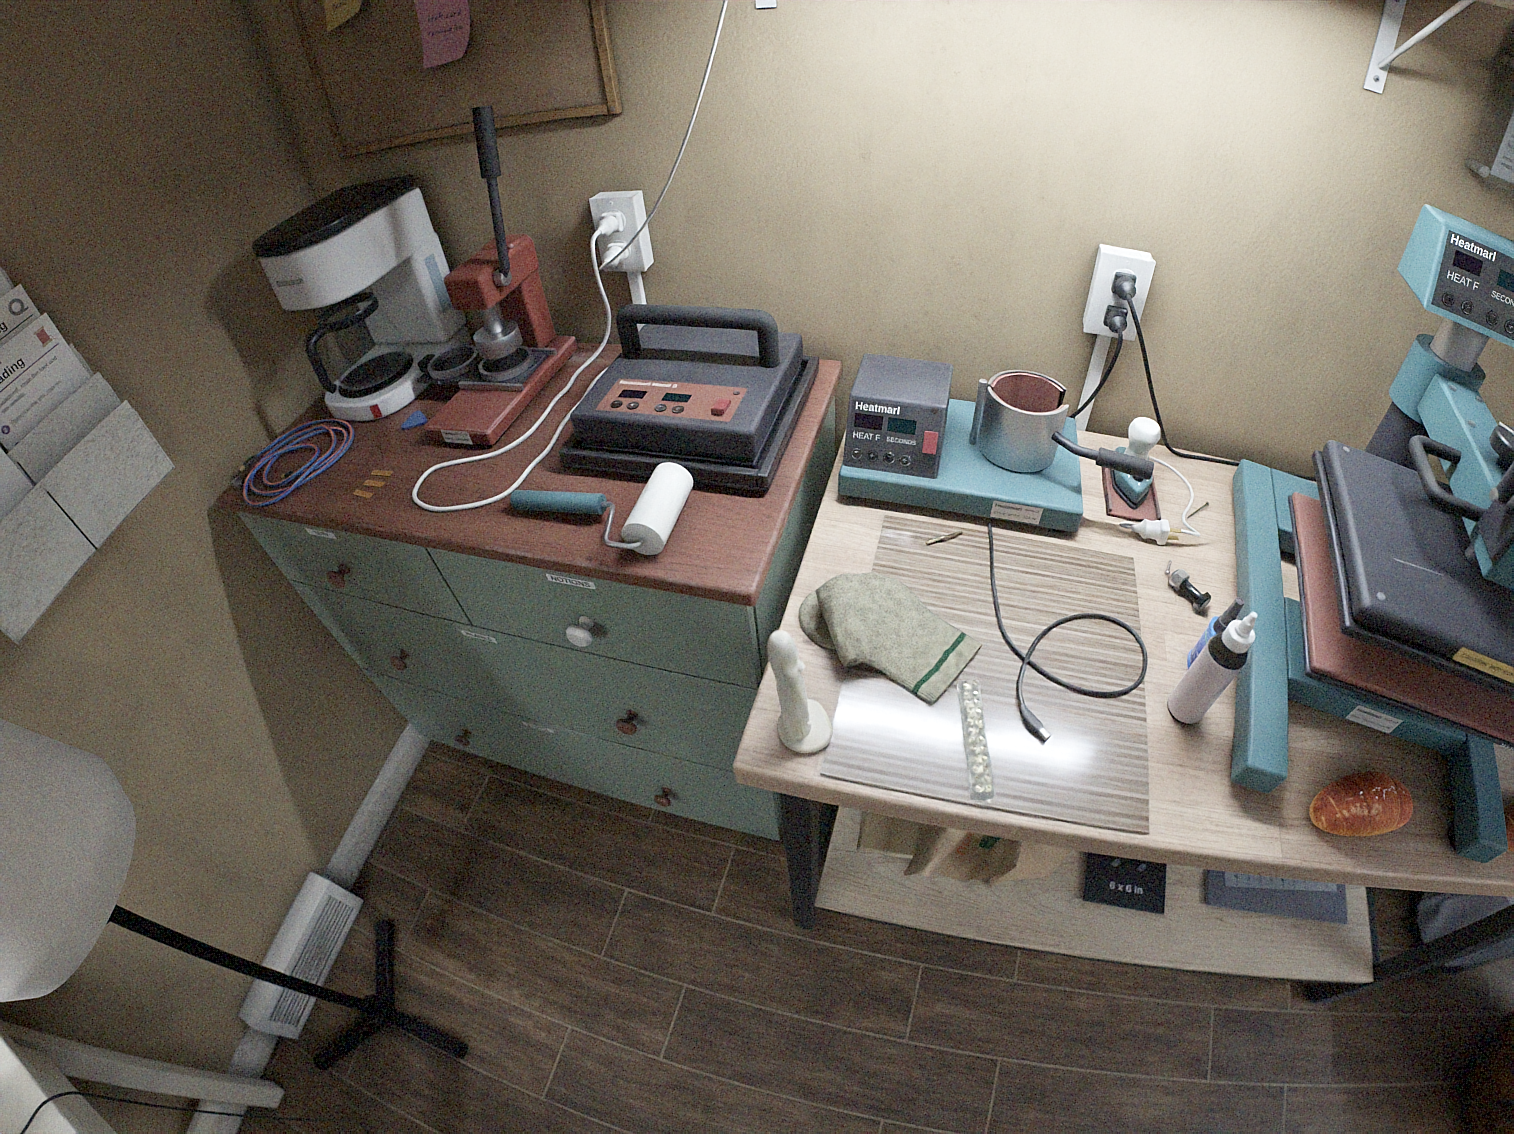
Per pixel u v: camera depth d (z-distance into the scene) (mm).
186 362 806
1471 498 422
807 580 766
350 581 960
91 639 726
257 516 898
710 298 954
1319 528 578
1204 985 1076
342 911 1230
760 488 766
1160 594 718
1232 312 730
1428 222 451
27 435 511
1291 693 587
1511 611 396
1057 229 735
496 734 1279
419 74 745
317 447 921
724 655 805
